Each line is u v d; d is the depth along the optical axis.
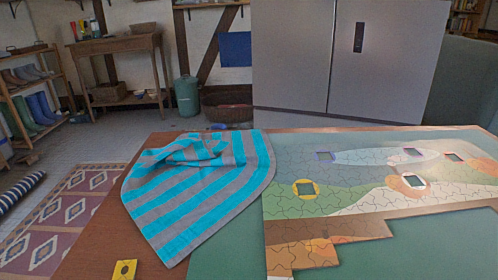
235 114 2.206
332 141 0.458
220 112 2.187
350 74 1.067
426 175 0.349
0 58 1.649
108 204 0.324
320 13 0.991
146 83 2.562
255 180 0.358
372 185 0.337
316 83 1.139
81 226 1.188
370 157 0.401
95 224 0.290
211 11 2.233
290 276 0.226
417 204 0.297
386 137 0.466
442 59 1.648
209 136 0.493
